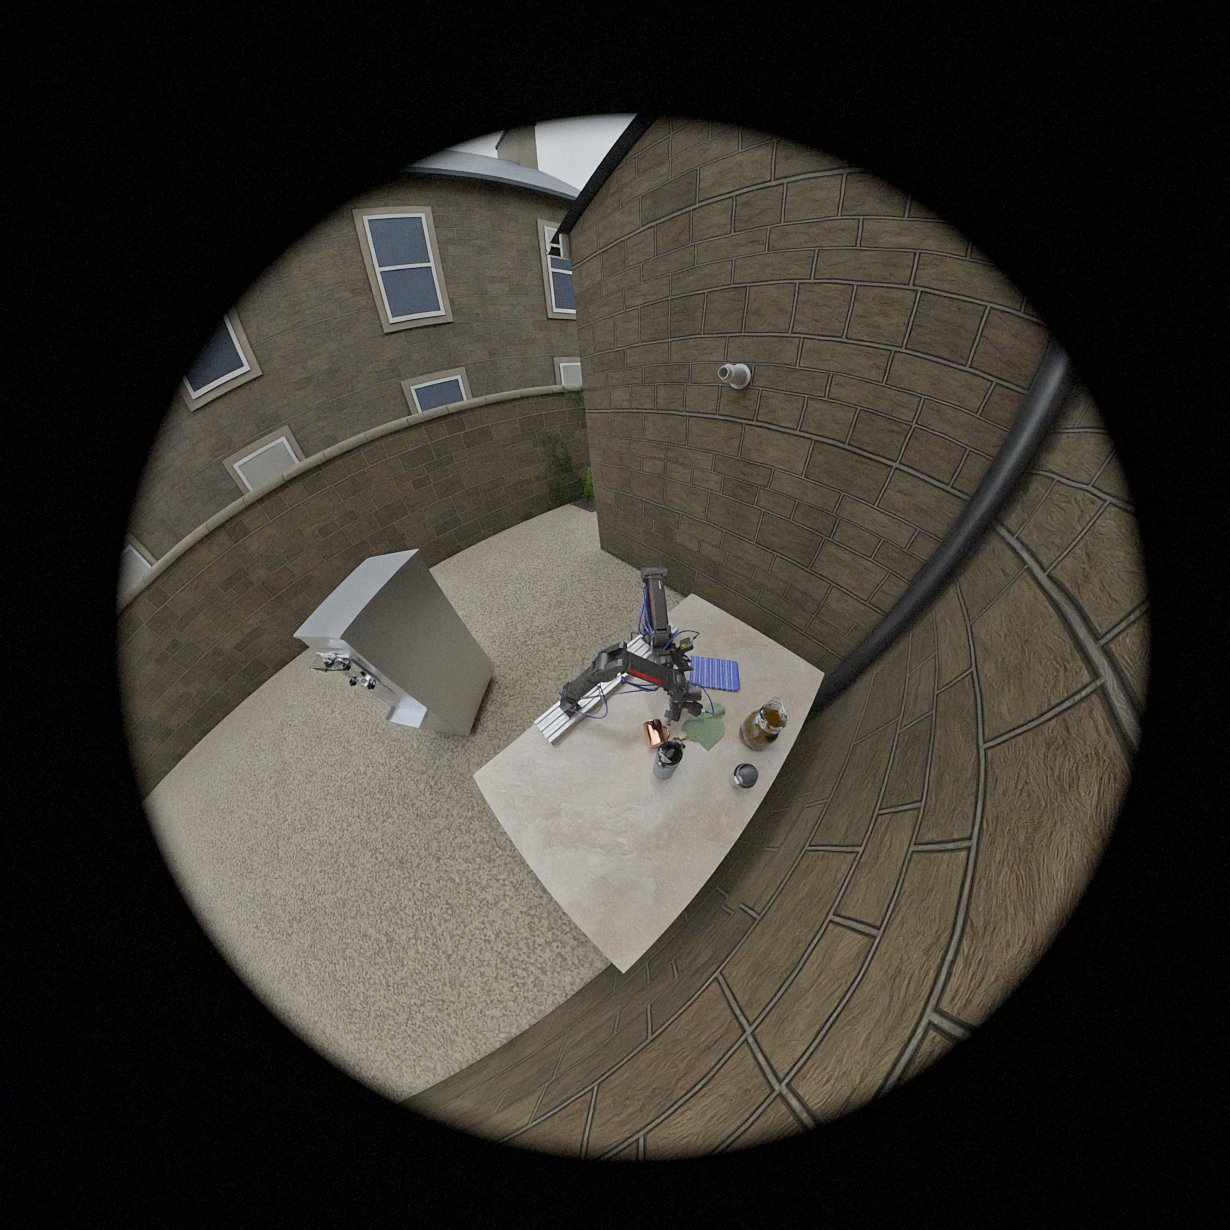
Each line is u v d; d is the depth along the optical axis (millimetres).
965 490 642
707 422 1448
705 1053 198
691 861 680
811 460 1149
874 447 869
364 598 910
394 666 1058
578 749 947
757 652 1223
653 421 1723
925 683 556
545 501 4300
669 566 2634
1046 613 204
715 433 1463
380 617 969
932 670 550
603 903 602
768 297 714
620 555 3181
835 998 166
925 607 780
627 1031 357
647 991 500
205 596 1099
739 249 596
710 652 1234
